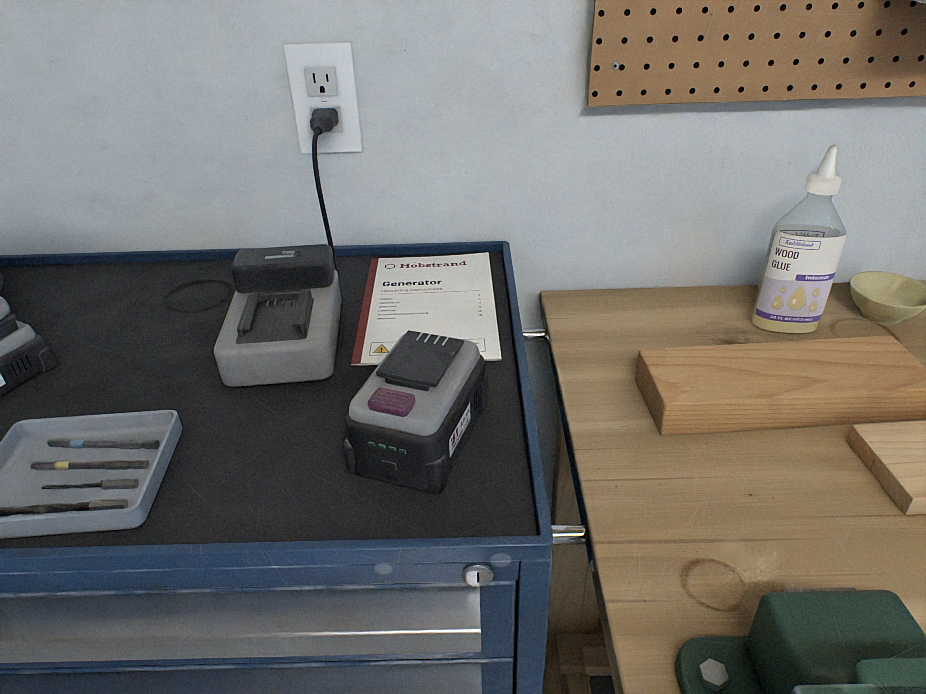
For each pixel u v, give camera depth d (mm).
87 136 747
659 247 829
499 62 707
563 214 803
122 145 753
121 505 477
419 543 440
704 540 523
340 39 693
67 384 614
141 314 714
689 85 700
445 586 461
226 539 460
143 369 630
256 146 755
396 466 483
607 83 699
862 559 504
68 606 457
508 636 494
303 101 722
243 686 504
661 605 477
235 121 739
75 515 456
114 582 456
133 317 709
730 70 692
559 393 694
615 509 551
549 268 844
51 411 582
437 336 529
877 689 297
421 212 800
